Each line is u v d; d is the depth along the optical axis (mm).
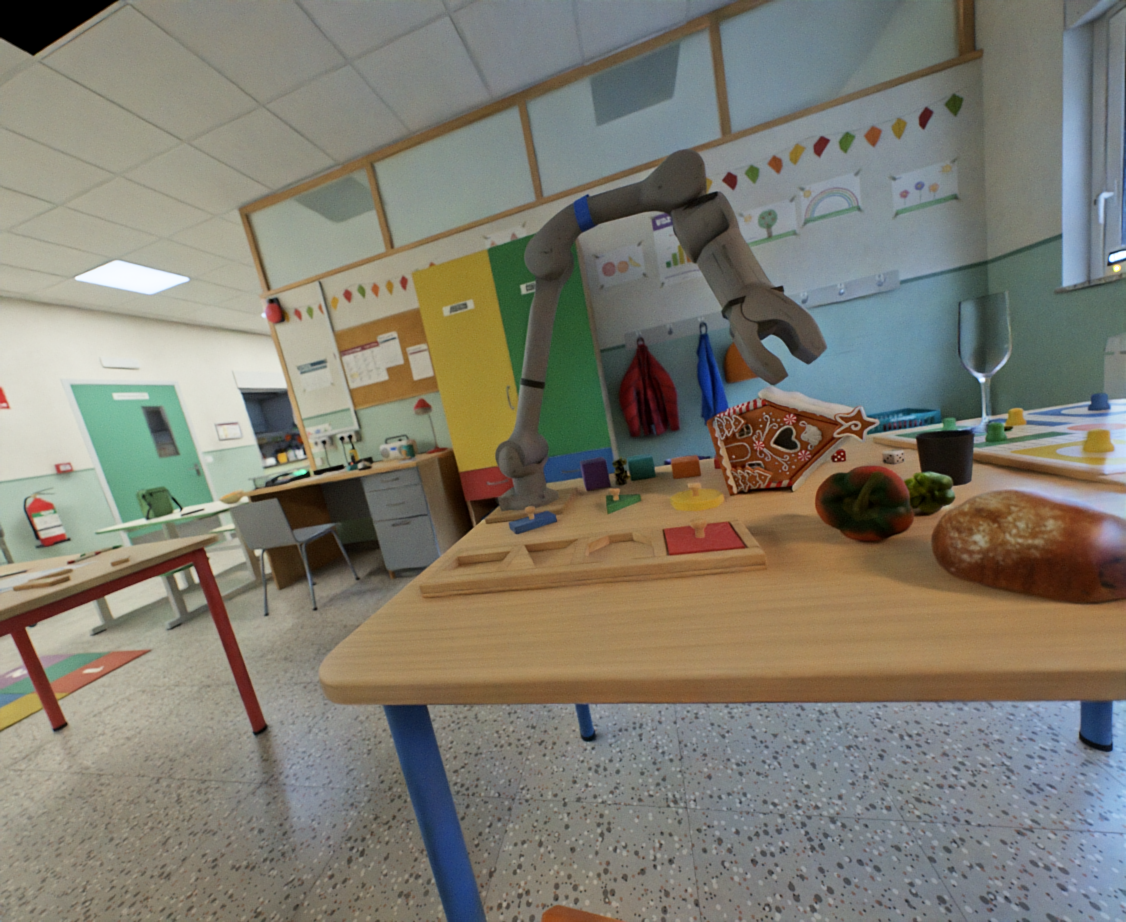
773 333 553
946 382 2210
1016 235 1901
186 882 872
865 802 765
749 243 2284
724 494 611
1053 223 1735
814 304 2258
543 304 659
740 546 382
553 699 280
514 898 725
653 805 837
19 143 2101
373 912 747
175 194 2705
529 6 1923
